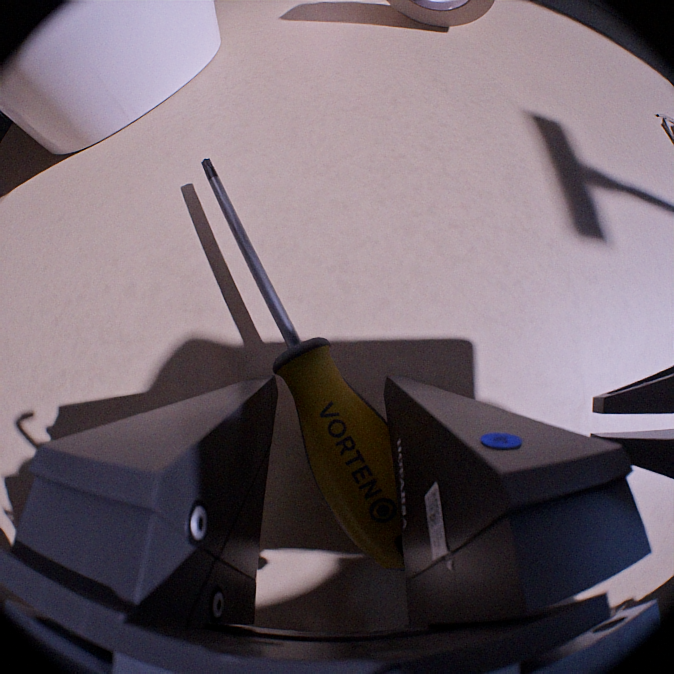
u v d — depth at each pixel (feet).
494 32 0.710
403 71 0.627
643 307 0.493
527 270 0.511
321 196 0.544
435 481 0.199
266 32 0.693
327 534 0.434
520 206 0.538
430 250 0.519
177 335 0.499
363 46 0.657
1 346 0.505
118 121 0.581
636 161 0.586
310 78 0.622
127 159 0.589
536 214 0.535
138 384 0.483
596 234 0.527
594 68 0.706
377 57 0.643
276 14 0.729
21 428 0.466
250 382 0.346
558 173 0.559
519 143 0.575
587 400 0.461
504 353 0.483
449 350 0.486
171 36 0.466
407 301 0.502
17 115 0.382
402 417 0.310
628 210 0.544
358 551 0.427
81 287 0.524
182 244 0.532
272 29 0.697
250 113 0.598
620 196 0.552
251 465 0.268
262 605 0.406
